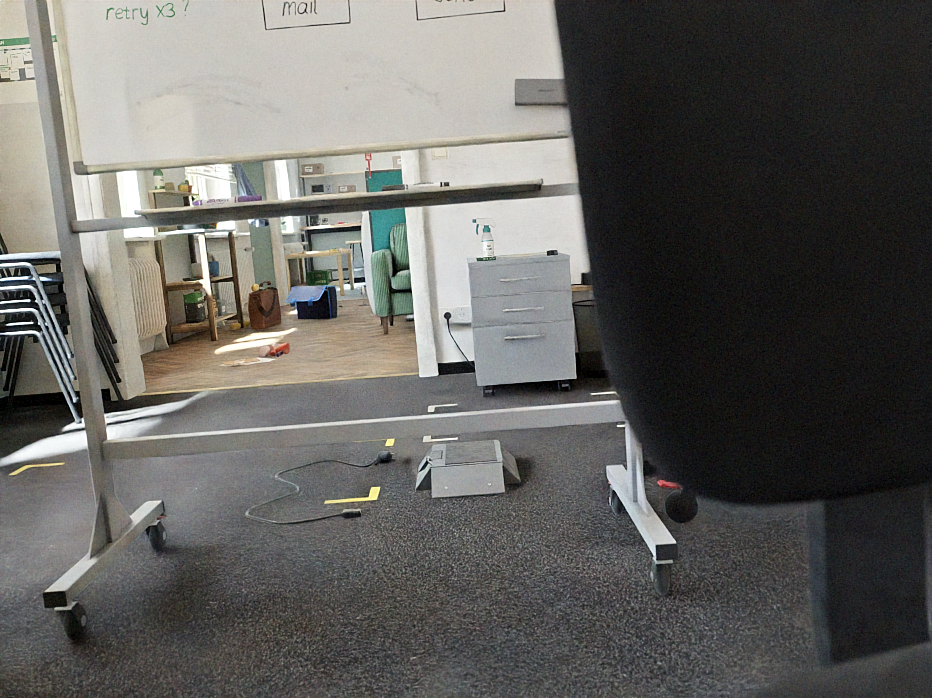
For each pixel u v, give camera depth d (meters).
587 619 1.610
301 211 1.775
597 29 0.401
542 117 1.760
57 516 2.503
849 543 0.570
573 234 4.332
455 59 1.741
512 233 4.327
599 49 0.400
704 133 0.404
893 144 0.442
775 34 0.424
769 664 1.405
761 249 0.416
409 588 1.811
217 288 7.960
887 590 0.580
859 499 0.568
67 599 1.622
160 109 1.748
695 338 0.407
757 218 0.415
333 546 2.091
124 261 4.472
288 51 1.735
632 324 0.404
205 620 1.732
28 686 1.519
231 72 1.739
